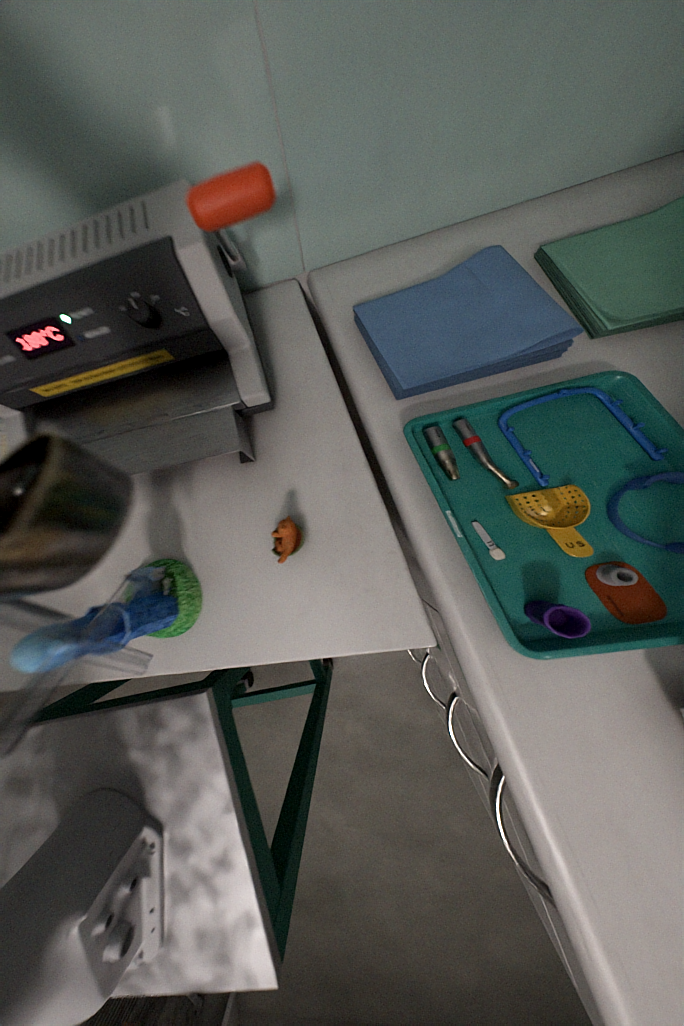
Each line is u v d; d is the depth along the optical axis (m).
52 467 0.093
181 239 0.242
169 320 0.270
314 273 0.404
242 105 0.249
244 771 0.367
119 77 0.225
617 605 0.227
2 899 0.255
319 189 0.316
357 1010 0.788
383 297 0.337
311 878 0.885
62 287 0.259
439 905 0.812
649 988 0.175
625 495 0.247
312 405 0.343
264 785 0.978
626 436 0.260
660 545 0.232
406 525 0.292
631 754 0.205
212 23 0.209
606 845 0.195
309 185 0.311
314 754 0.564
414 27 0.225
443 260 0.363
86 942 0.253
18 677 0.322
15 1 0.190
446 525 0.274
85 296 0.259
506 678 0.232
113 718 0.379
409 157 0.301
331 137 0.277
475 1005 0.747
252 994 0.839
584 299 0.293
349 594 0.274
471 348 0.293
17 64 0.213
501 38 0.236
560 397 0.263
